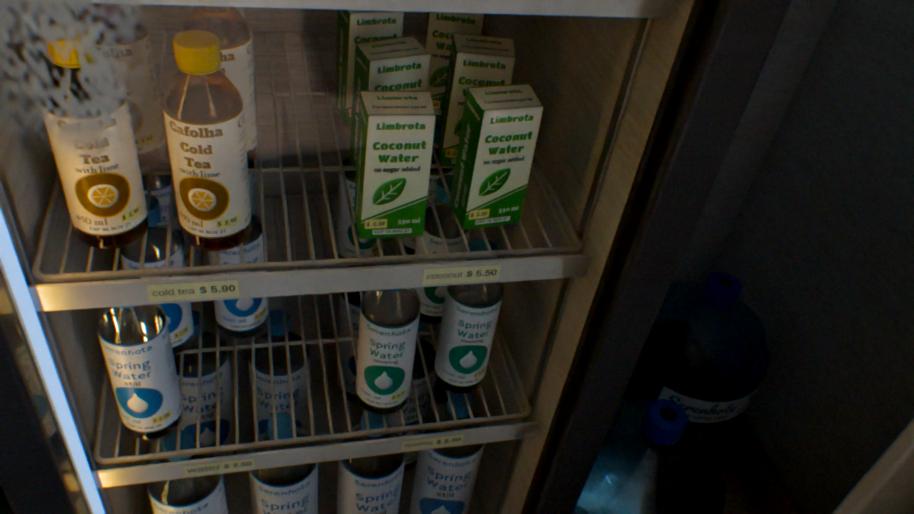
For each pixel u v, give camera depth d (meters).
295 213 1.242
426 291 0.994
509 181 0.740
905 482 0.803
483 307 0.850
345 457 0.891
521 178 0.742
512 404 1.048
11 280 0.603
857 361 1.323
